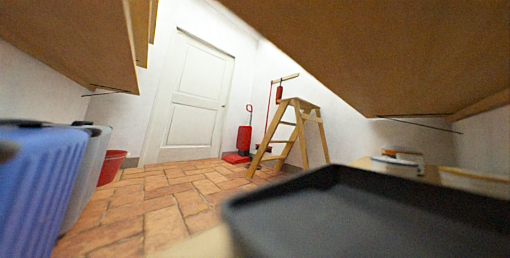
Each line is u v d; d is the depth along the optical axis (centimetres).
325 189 26.6
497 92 34.1
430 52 21.0
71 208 42.7
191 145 158.5
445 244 11.9
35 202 22.3
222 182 100.6
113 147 109.6
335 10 15.2
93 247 42.4
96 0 25.9
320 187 25.4
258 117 189.3
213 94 177.8
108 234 47.6
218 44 176.6
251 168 114.2
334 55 23.7
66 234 46.4
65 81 68.3
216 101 181.5
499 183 24.0
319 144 118.1
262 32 19.5
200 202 72.0
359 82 34.3
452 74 27.1
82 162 44.0
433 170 55.7
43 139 22.1
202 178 105.6
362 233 11.6
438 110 56.7
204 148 168.0
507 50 19.4
